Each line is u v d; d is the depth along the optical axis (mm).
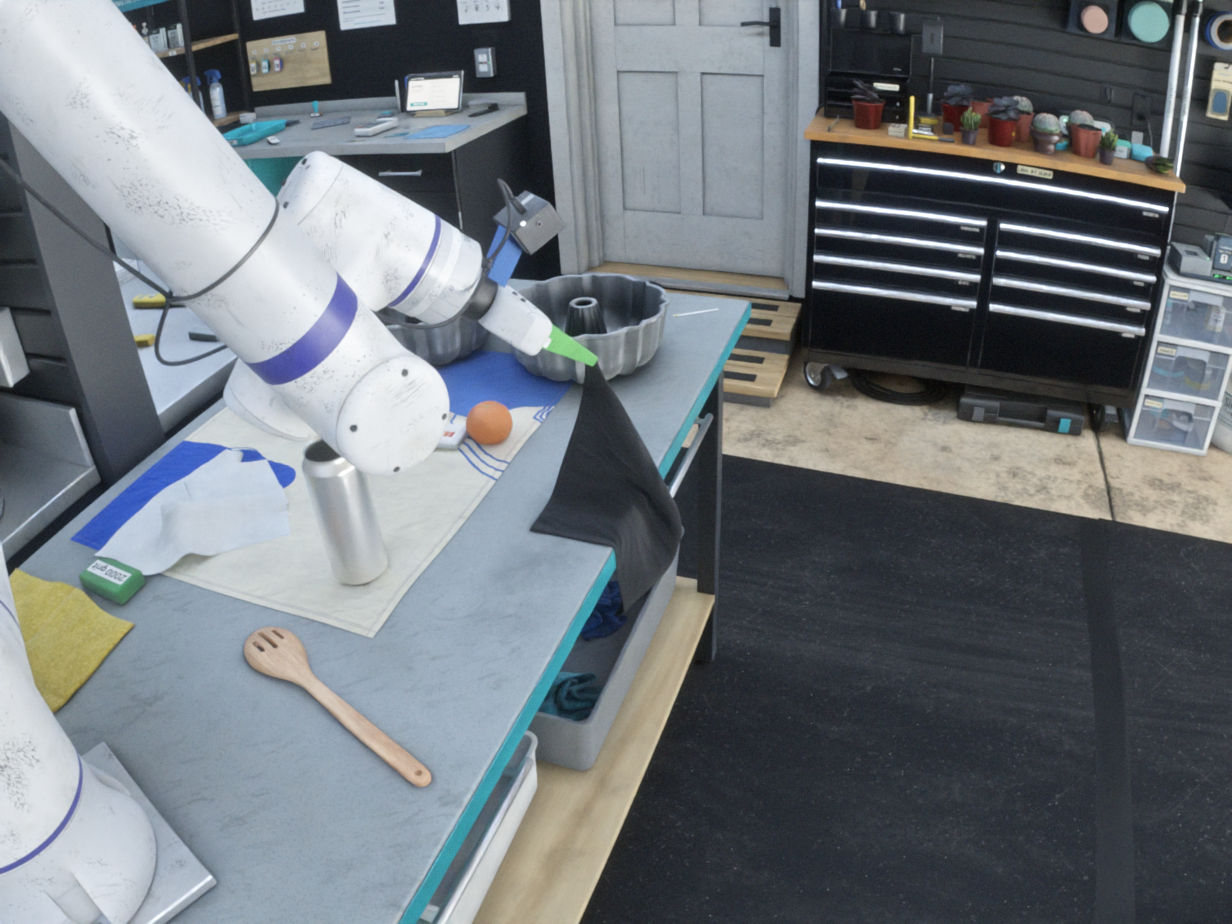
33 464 1186
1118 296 2408
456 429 1215
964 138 2366
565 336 921
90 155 450
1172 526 2297
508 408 1283
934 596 2147
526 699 819
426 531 1043
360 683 838
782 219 3327
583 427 1030
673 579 1867
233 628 907
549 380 1351
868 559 2289
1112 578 2134
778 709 1879
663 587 1777
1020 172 2350
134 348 1183
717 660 2018
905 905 1431
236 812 700
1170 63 2277
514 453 1180
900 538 2353
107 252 533
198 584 969
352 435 644
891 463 2670
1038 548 2269
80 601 935
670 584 1846
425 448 694
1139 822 1489
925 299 2642
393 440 670
